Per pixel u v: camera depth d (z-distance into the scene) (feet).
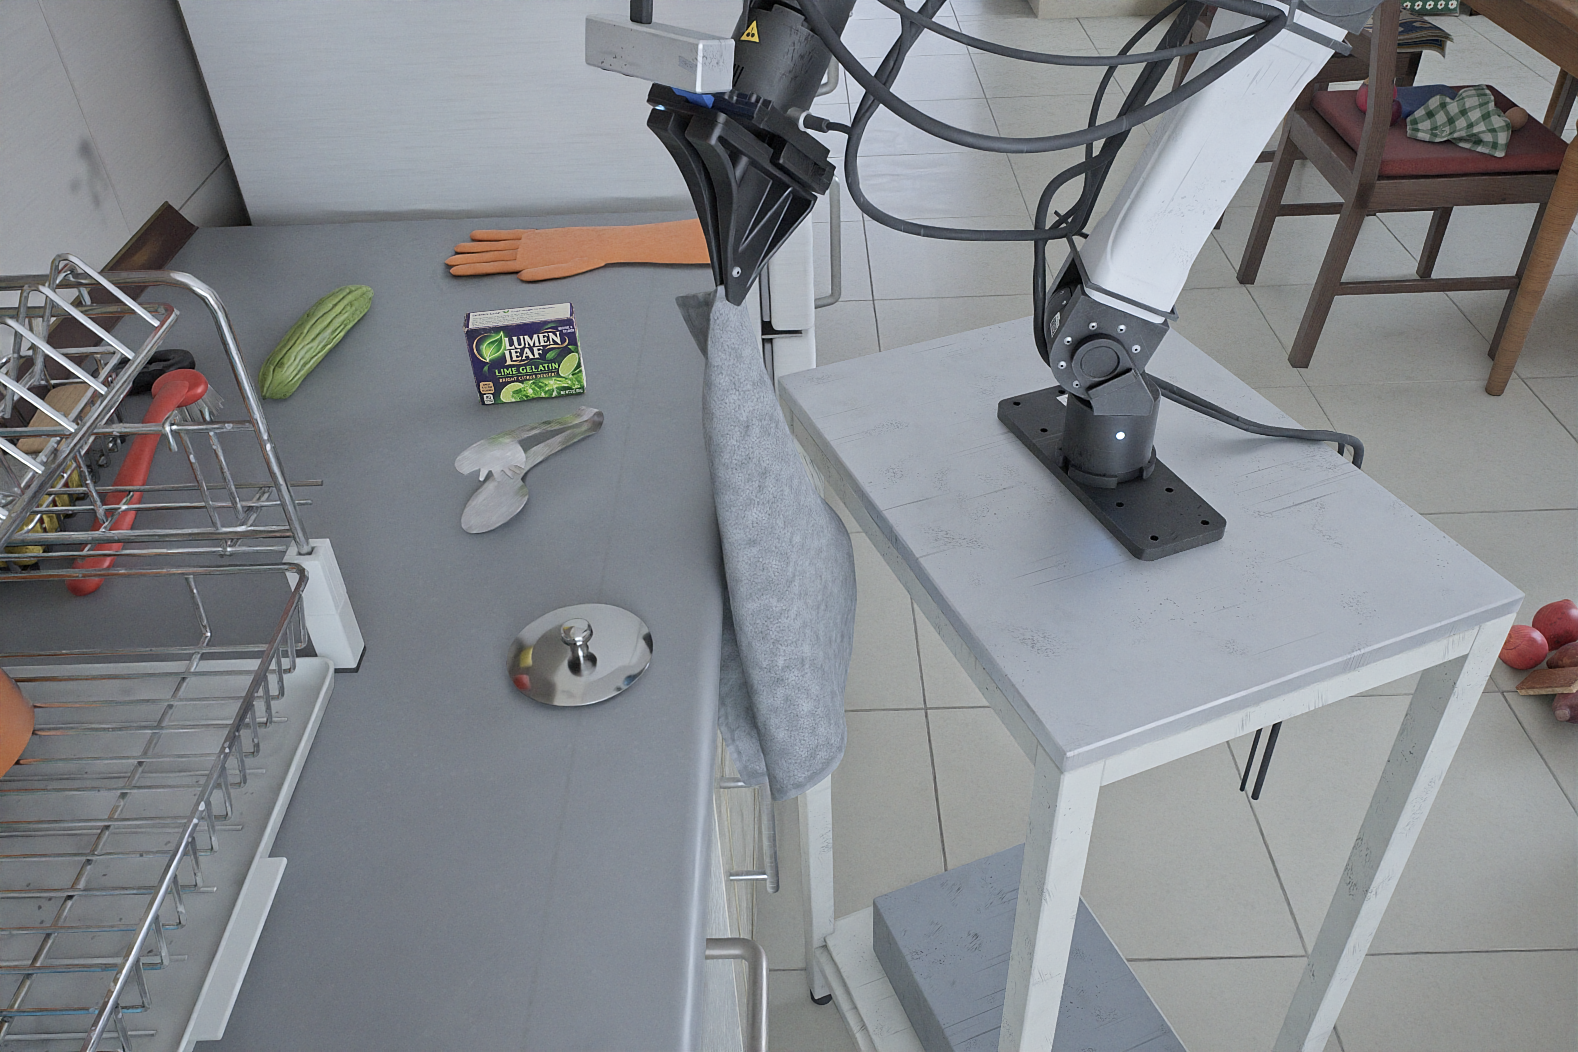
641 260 3.963
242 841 2.218
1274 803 5.870
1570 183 7.534
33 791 2.131
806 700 2.754
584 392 3.375
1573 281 9.723
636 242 4.045
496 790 2.305
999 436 3.073
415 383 3.454
